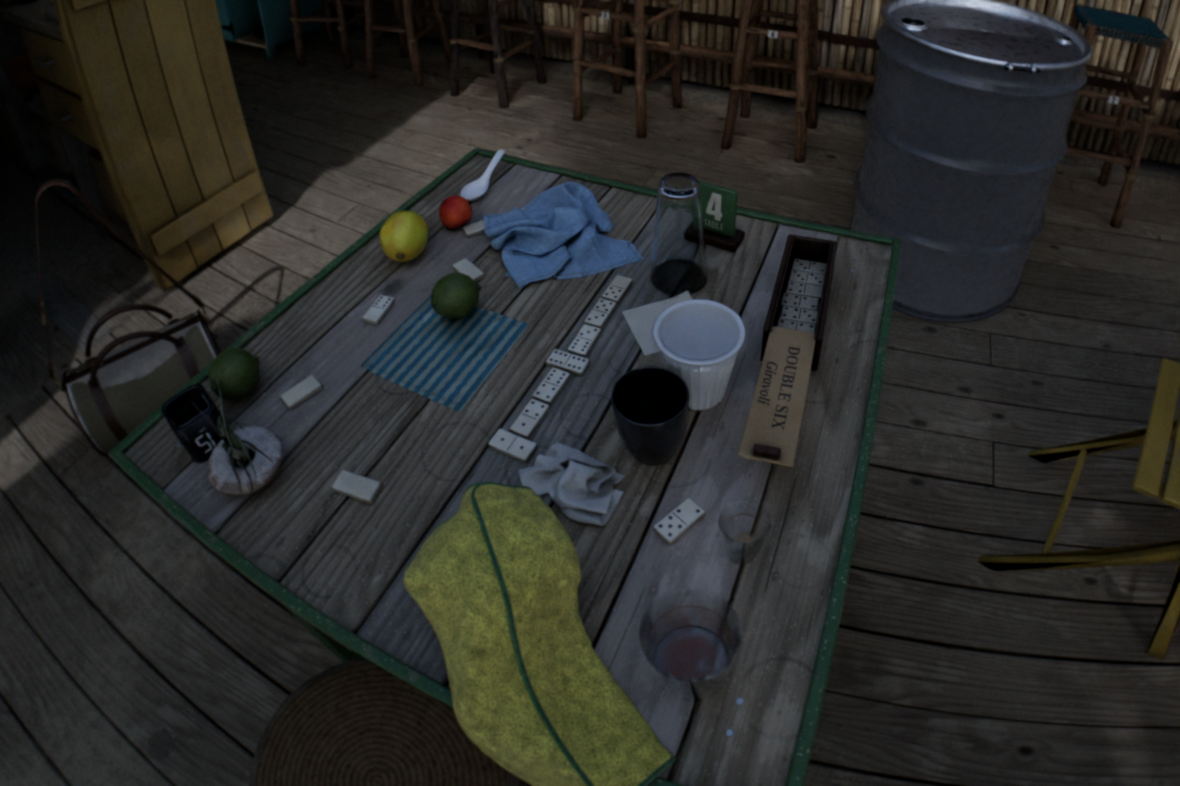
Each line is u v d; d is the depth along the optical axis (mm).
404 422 654
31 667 567
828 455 680
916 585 1140
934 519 1290
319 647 854
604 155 2696
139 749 547
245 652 792
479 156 1217
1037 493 1346
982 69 1573
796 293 902
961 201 1730
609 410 716
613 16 2694
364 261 900
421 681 393
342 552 492
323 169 2385
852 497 621
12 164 2019
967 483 1383
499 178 1160
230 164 1810
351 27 3937
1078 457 1326
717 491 628
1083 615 1045
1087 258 2220
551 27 3358
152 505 994
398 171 2435
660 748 374
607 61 3471
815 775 785
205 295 1638
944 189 1734
